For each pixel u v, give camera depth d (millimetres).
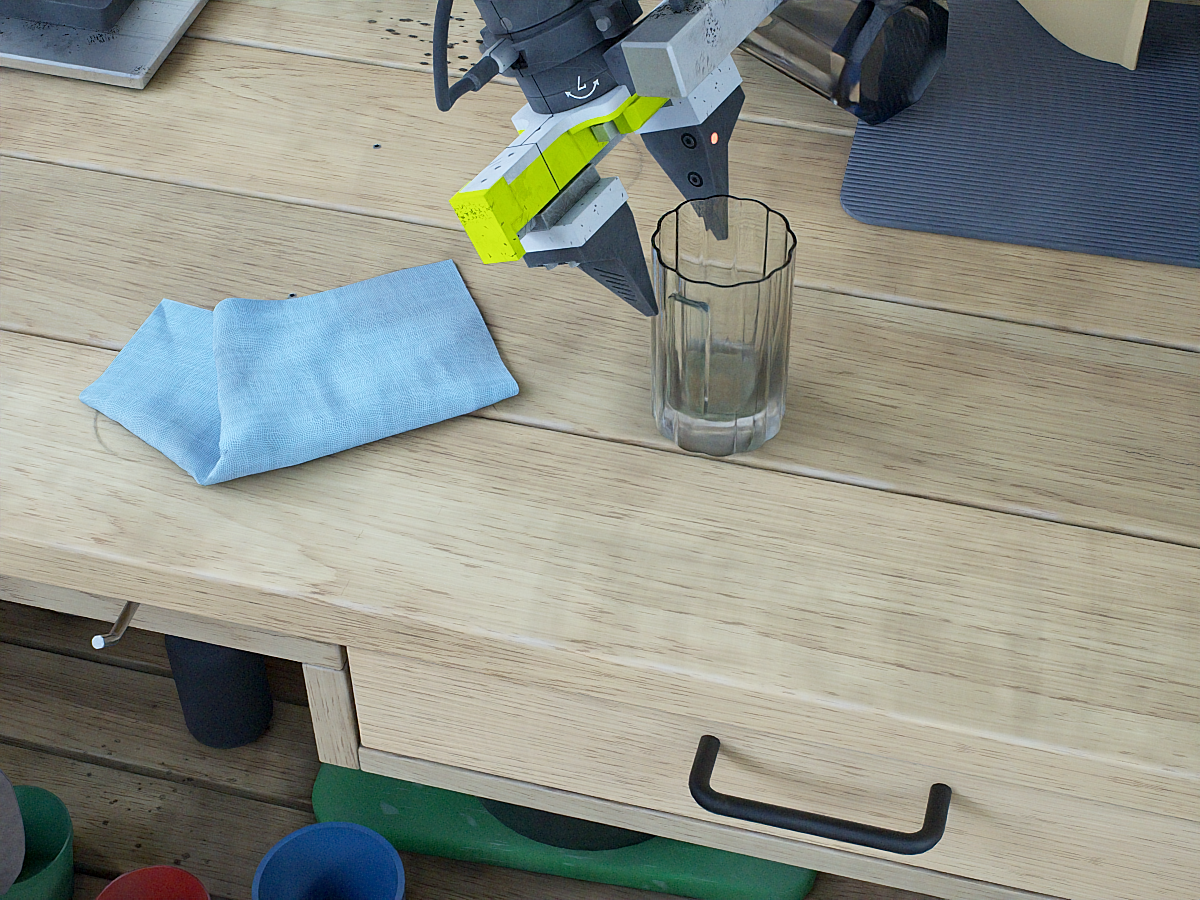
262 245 1111
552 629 924
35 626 1826
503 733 1048
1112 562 947
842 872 1055
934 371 1036
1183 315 1062
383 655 1029
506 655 931
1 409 1027
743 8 858
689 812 1052
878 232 1111
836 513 970
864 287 1081
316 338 1051
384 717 1066
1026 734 881
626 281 935
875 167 1145
